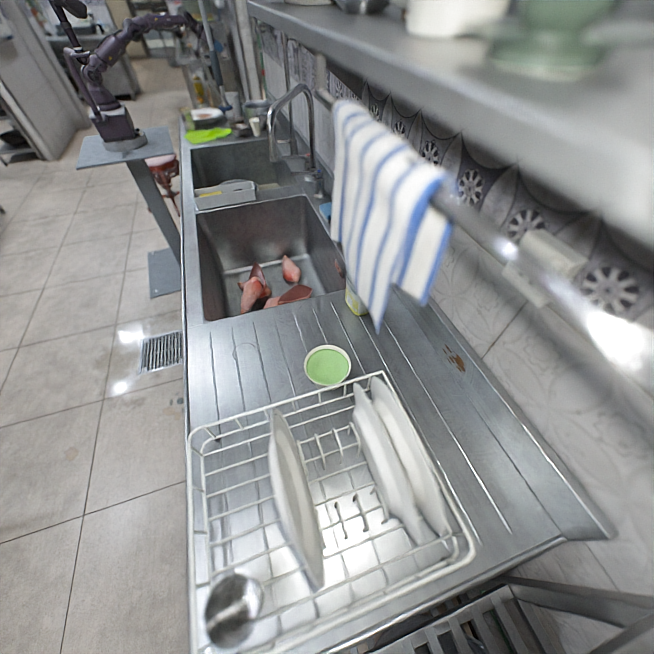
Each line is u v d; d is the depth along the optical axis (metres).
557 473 0.492
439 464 0.590
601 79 0.170
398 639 0.630
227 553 0.505
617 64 0.195
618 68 0.188
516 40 0.163
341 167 0.401
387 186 0.276
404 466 0.399
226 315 1.296
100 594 1.136
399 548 0.506
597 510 0.455
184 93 5.833
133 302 2.142
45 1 4.710
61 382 1.729
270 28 1.566
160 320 2.028
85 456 1.462
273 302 1.313
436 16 0.270
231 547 0.509
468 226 0.208
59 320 2.039
